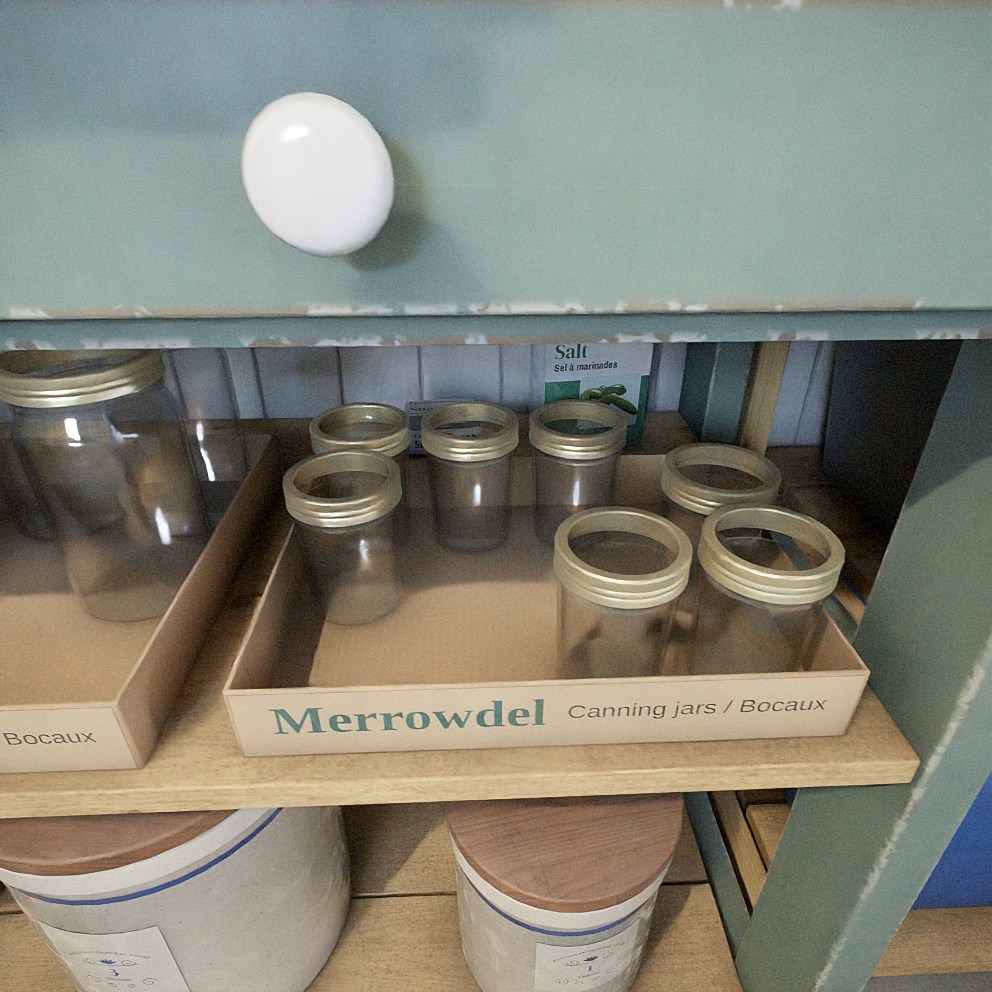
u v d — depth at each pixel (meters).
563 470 0.564
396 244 0.188
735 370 0.658
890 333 0.228
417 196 0.182
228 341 0.219
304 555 0.489
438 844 0.732
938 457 0.341
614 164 0.180
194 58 0.164
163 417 0.752
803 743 0.367
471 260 0.192
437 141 0.176
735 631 0.441
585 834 0.506
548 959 0.517
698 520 0.559
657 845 0.499
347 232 0.157
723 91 0.173
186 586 0.408
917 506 0.358
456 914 0.668
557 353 0.619
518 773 0.350
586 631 0.441
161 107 0.169
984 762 0.352
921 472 0.354
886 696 0.389
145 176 0.177
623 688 0.343
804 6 0.164
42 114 0.169
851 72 0.172
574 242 0.190
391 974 0.622
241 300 0.194
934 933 0.691
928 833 0.384
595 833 0.507
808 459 0.749
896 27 0.167
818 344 0.744
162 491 0.599
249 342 0.220
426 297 0.196
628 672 0.409
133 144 0.173
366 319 0.218
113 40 0.162
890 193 0.187
